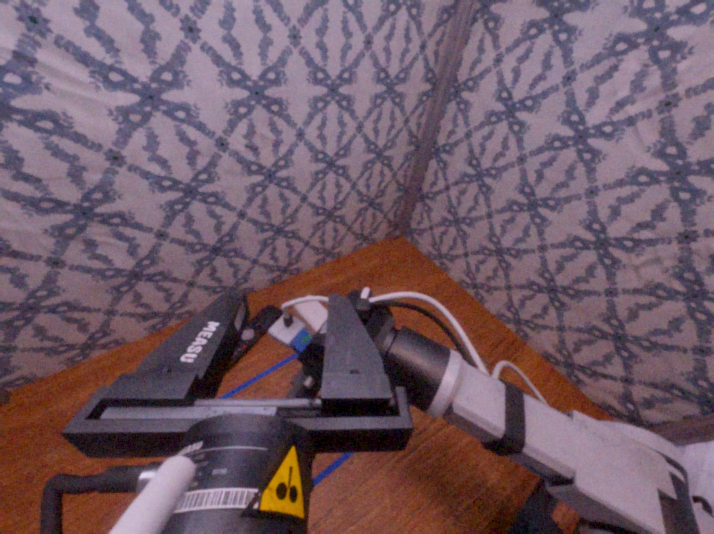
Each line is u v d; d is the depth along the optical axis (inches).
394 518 17.54
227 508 3.00
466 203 28.49
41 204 14.21
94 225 16.30
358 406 4.85
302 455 3.98
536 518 17.29
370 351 5.92
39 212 14.37
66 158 13.64
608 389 23.31
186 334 5.77
